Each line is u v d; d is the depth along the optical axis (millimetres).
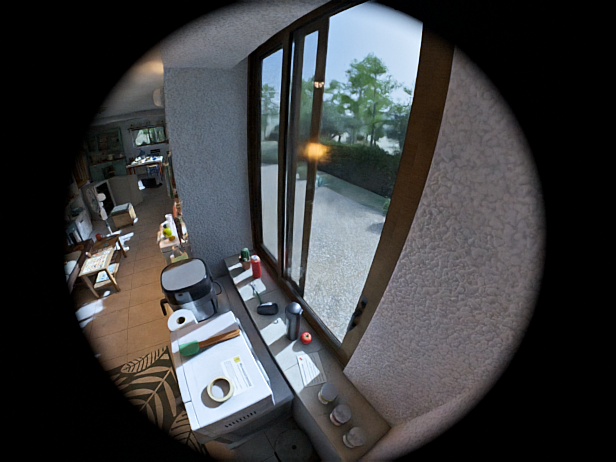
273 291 1194
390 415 565
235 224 1365
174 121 846
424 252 377
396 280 456
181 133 898
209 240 1302
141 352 1438
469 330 311
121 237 2995
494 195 241
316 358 841
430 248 363
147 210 4009
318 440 797
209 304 1062
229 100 951
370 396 650
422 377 427
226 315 888
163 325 1746
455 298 332
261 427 952
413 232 390
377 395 610
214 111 938
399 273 444
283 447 870
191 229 1189
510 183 216
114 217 3059
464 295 315
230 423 576
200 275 1009
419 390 439
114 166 5787
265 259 1436
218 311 1188
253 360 714
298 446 879
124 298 1920
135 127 5940
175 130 872
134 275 2273
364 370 648
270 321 1006
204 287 994
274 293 1181
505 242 239
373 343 576
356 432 509
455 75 229
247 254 1291
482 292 283
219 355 711
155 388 1201
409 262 414
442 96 274
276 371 902
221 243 1369
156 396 1148
